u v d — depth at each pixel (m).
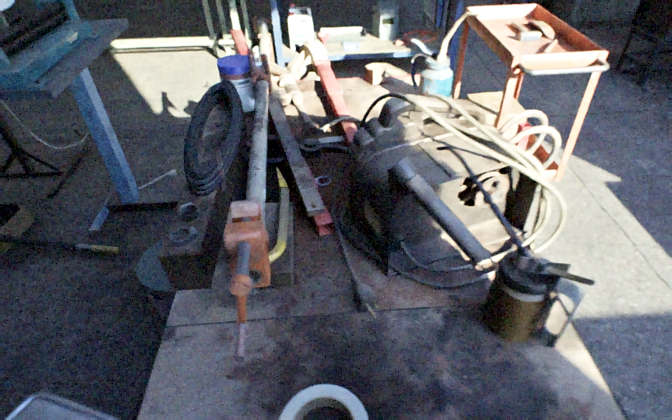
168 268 0.703
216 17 5.256
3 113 3.383
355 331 0.672
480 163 0.705
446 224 0.610
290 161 0.906
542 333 0.646
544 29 2.274
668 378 1.639
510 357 0.635
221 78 1.160
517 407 0.579
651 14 3.461
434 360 0.633
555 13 4.850
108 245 2.235
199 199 0.792
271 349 0.651
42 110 3.420
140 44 4.053
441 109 0.753
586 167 2.698
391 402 0.586
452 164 0.705
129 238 2.273
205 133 0.978
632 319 1.837
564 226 2.287
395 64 4.045
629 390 1.603
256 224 0.591
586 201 2.443
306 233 0.846
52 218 2.409
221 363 0.635
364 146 0.739
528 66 1.943
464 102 0.789
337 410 0.579
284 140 0.978
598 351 1.725
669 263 2.076
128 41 4.134
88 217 2.410
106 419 0.336
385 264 0.752
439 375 0.615
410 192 0.627
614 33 4.544
